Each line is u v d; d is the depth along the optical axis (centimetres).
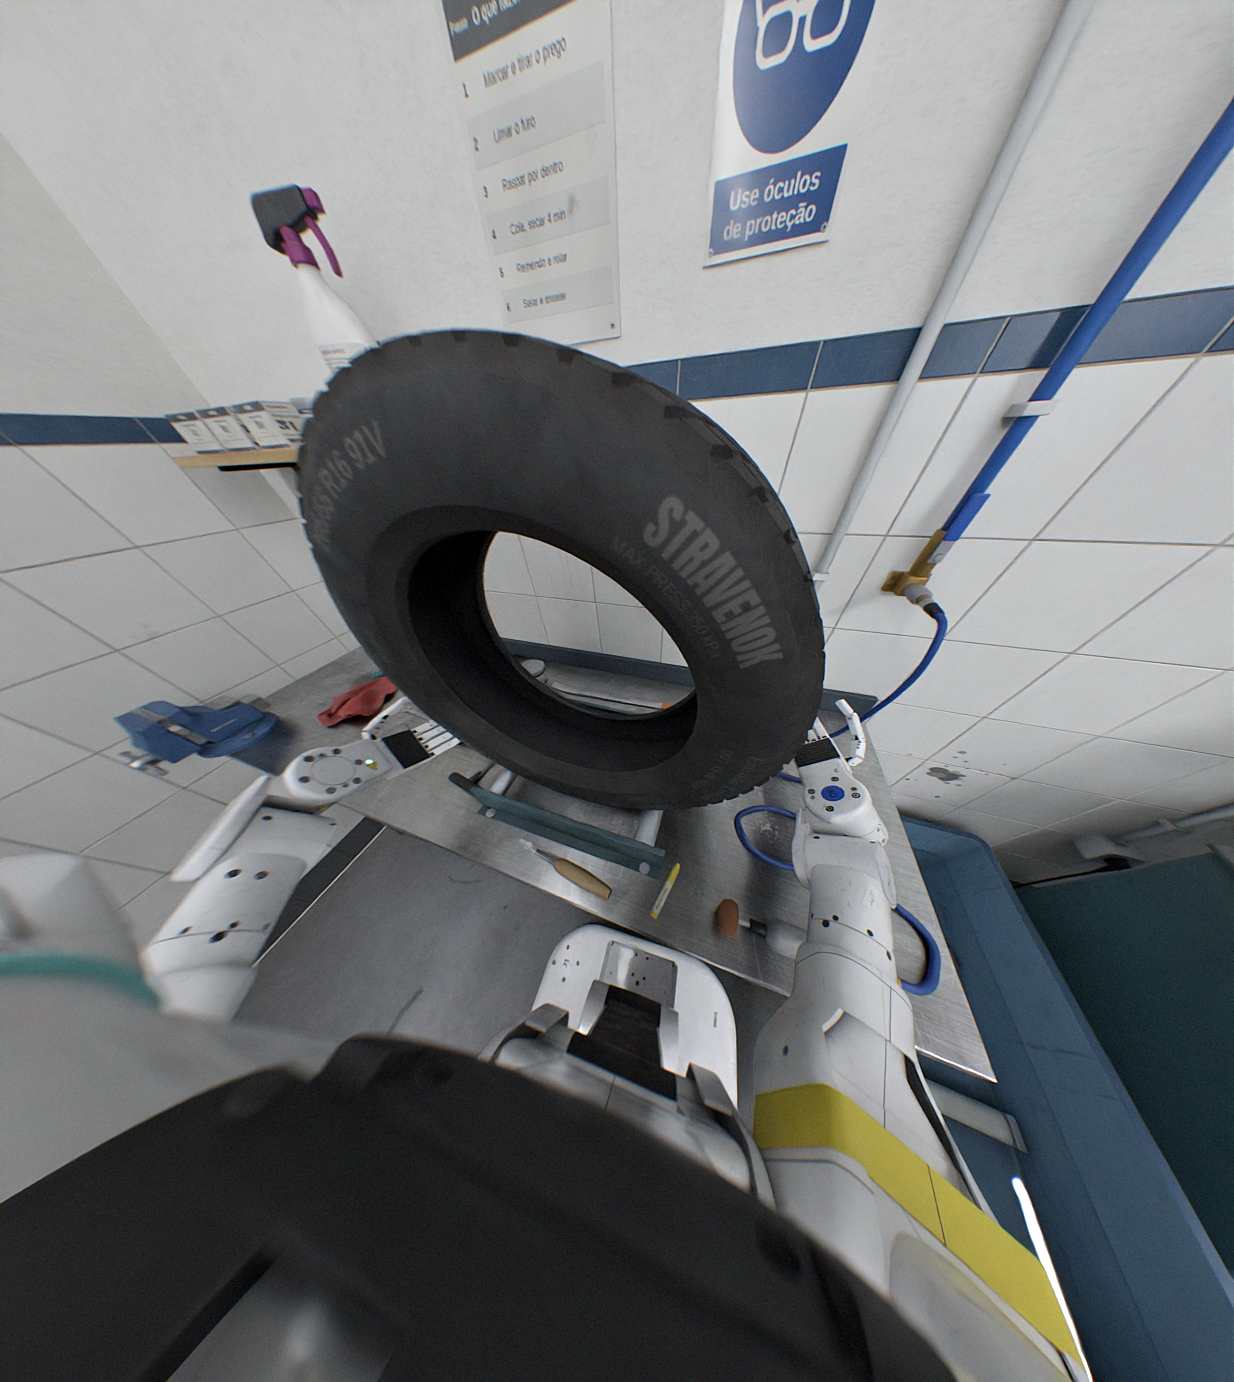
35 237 55.2
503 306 46.2
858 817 37.8
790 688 22.9
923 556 48.7
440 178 39.9
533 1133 5.4
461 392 16.2
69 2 39.6
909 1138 20.3
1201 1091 51.5
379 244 46.1
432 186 40.6
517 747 52.9
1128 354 33.1
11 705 61.5
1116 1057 61.1
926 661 44.5
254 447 63.3
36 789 65.6
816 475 48.4
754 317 39.5
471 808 61.3
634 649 87.8
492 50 32.6
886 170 30.5
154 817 81.3
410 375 16.9
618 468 16.1
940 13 25.4
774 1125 20.9
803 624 20.1
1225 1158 48.3
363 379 18.2
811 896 35.0
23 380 56.6
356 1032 95.1
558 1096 7.1
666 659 86.5
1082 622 50.5
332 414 20.0
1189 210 27.5
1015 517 44.5
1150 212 28.0
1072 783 72.1
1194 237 28.2
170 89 42.0
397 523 24.1
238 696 91.4
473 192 39.8
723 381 44.5
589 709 63.2
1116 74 25.0
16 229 53.7
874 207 32.0
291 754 74.7
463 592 52.9
